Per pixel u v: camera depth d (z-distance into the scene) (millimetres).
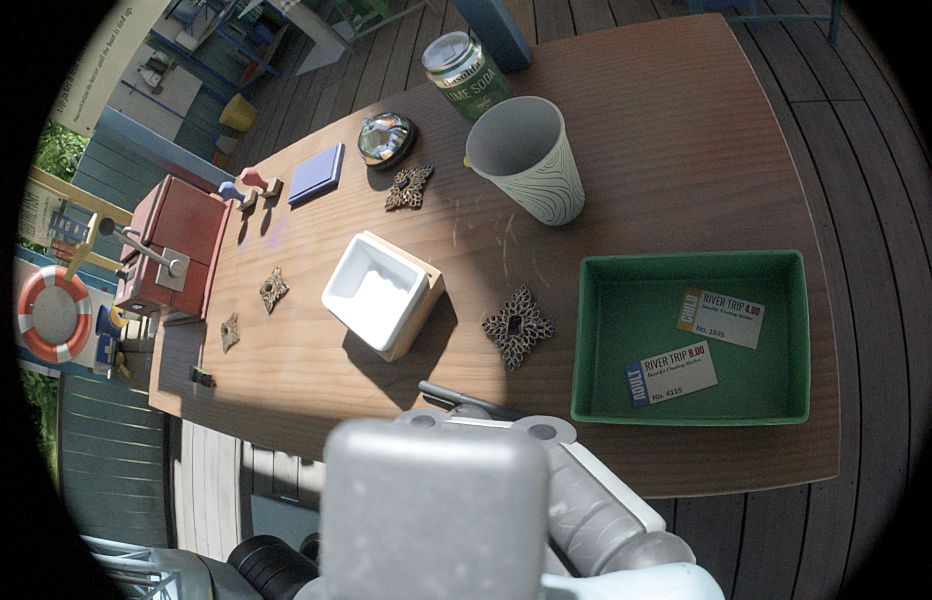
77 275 1713
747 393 264
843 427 755
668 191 341
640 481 286
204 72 2651
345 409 437
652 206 345
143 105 2094
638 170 360
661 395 295
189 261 643
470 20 391
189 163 649
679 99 358
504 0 1854
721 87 339
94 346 1792
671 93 364
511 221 407
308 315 508
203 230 675
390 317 409
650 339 312
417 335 414
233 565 414
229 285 639
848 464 713
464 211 438
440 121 499
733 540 815
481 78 378
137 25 289
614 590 65
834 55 964
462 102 403
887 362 724
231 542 1670
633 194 356
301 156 639
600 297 341
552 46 455
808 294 260
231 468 1791
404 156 501
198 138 2682
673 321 307
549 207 341
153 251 571
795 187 283
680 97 358
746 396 263
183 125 2531
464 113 425
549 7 1681
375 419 415
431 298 395
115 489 1706
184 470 2052
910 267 731
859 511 644
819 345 246
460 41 362
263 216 642
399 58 2084
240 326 586
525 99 303
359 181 537
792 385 236
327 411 449
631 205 355
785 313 263
